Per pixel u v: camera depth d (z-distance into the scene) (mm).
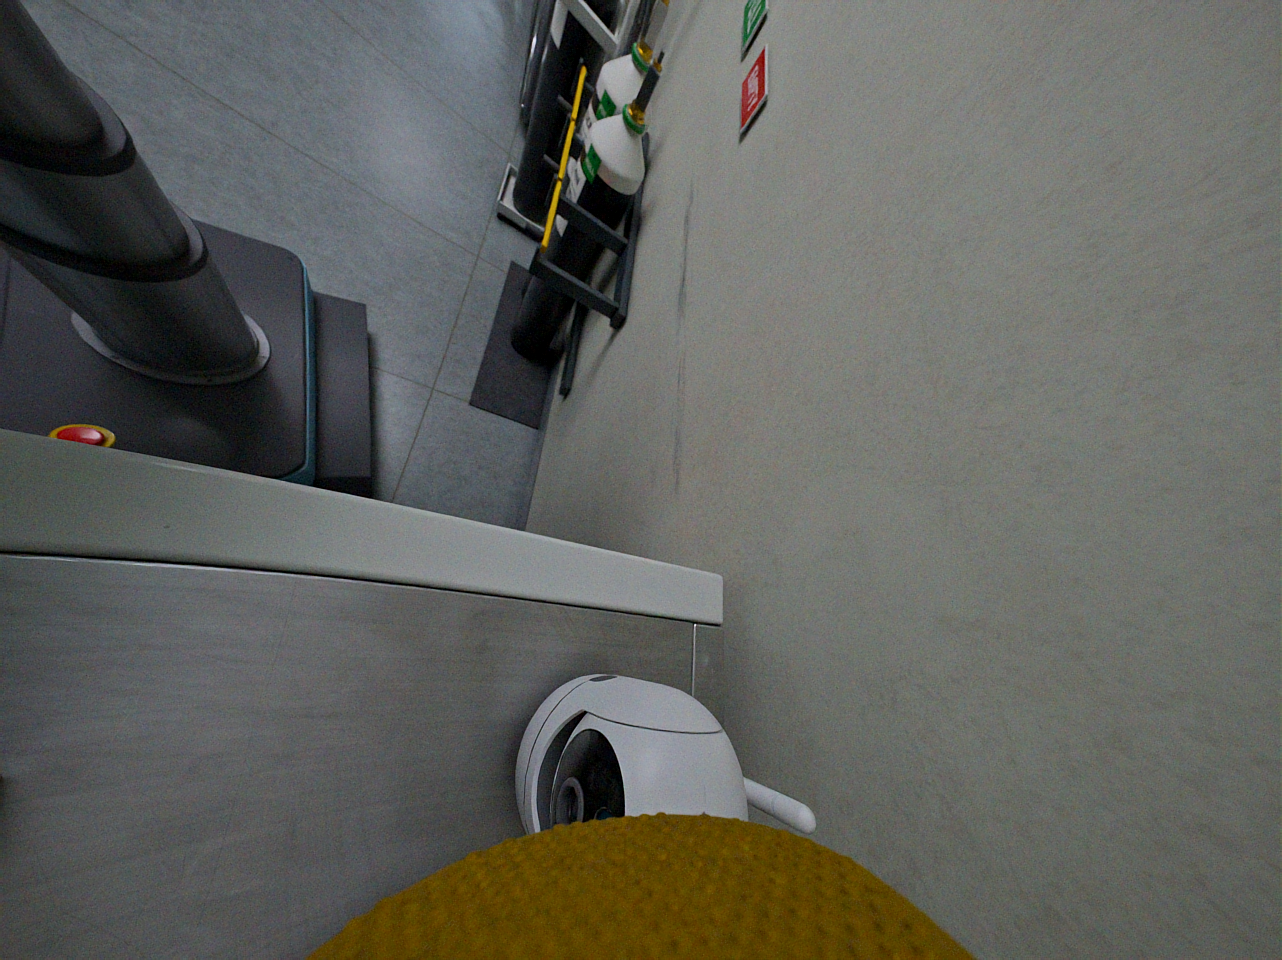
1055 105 274
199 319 681
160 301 630
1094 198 240
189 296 643
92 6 1112
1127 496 193
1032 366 235
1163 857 169
